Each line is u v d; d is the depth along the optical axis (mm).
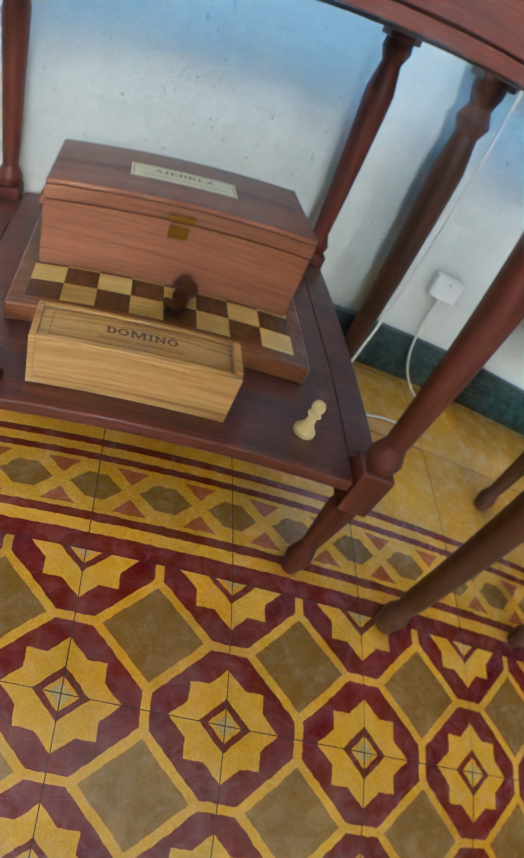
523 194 455
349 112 479
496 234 539
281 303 553
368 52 384
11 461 740
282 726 608
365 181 570
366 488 496
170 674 629
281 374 548
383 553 707
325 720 611
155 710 613
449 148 429
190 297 550
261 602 668
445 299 679
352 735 604
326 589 679
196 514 716
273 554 696
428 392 380
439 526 734
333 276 749
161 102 563
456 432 828
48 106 606
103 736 601
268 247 491
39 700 614
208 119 568
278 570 687
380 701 621
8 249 637
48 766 587
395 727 608
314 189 618
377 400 839
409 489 759
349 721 611
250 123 554
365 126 445
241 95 516
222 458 757
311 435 512
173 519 711
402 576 694
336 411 540
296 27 391
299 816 568
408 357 810
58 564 680
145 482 733
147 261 554
